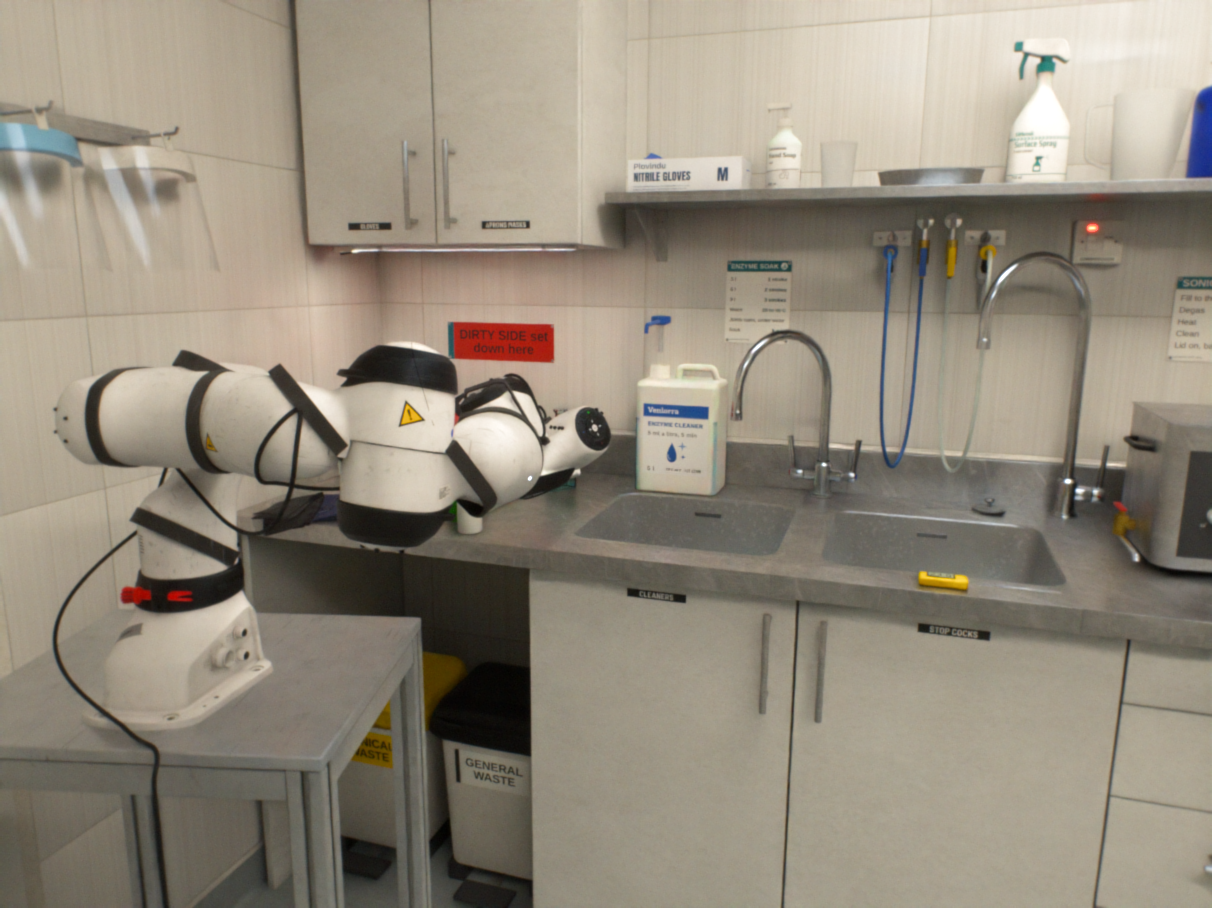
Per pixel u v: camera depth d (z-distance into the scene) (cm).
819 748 154.2
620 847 170.7
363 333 227.0
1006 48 177.5
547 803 174.1
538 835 176.2
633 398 215.9
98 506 154.3
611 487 206.6
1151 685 135.3
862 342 196.7
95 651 117.8
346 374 88.4
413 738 129.8
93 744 94.6
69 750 93.9
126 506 160.0
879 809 152.8
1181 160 171.7
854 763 152.7
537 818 175.5
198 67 169.0
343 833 214.0
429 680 207.1
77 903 155.8
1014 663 141.1
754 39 192.1
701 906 167.5
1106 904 143.6
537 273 217.8
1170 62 169.4
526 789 193.6
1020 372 187.7
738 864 163.3
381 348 89.7
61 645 119.6
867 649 148.2
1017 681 141.5
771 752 157.1
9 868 141.4
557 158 178.2
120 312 155.9
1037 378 186.8
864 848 155.0
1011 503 191.7
